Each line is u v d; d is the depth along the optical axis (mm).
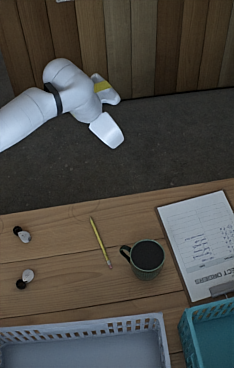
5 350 960
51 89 720
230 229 1118
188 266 1065
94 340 969
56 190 2181
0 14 1849
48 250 1115
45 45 2062
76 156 2300
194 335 805
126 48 2167
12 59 2100
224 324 971
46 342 970
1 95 2617
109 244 1117
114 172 2227
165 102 2501
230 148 2282
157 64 2298
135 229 1139
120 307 1018
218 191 1189
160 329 876
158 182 2177
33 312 1019
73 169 2251
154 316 833
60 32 2008
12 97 2599
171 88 2481
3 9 1829
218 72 2416
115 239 1125
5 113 686
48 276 1073
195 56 2284
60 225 1157
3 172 2265
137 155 2283
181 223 1137
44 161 2292
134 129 2389
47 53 2109
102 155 2295
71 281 1063
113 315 1007
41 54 2108
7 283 1066
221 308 907
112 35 2078
